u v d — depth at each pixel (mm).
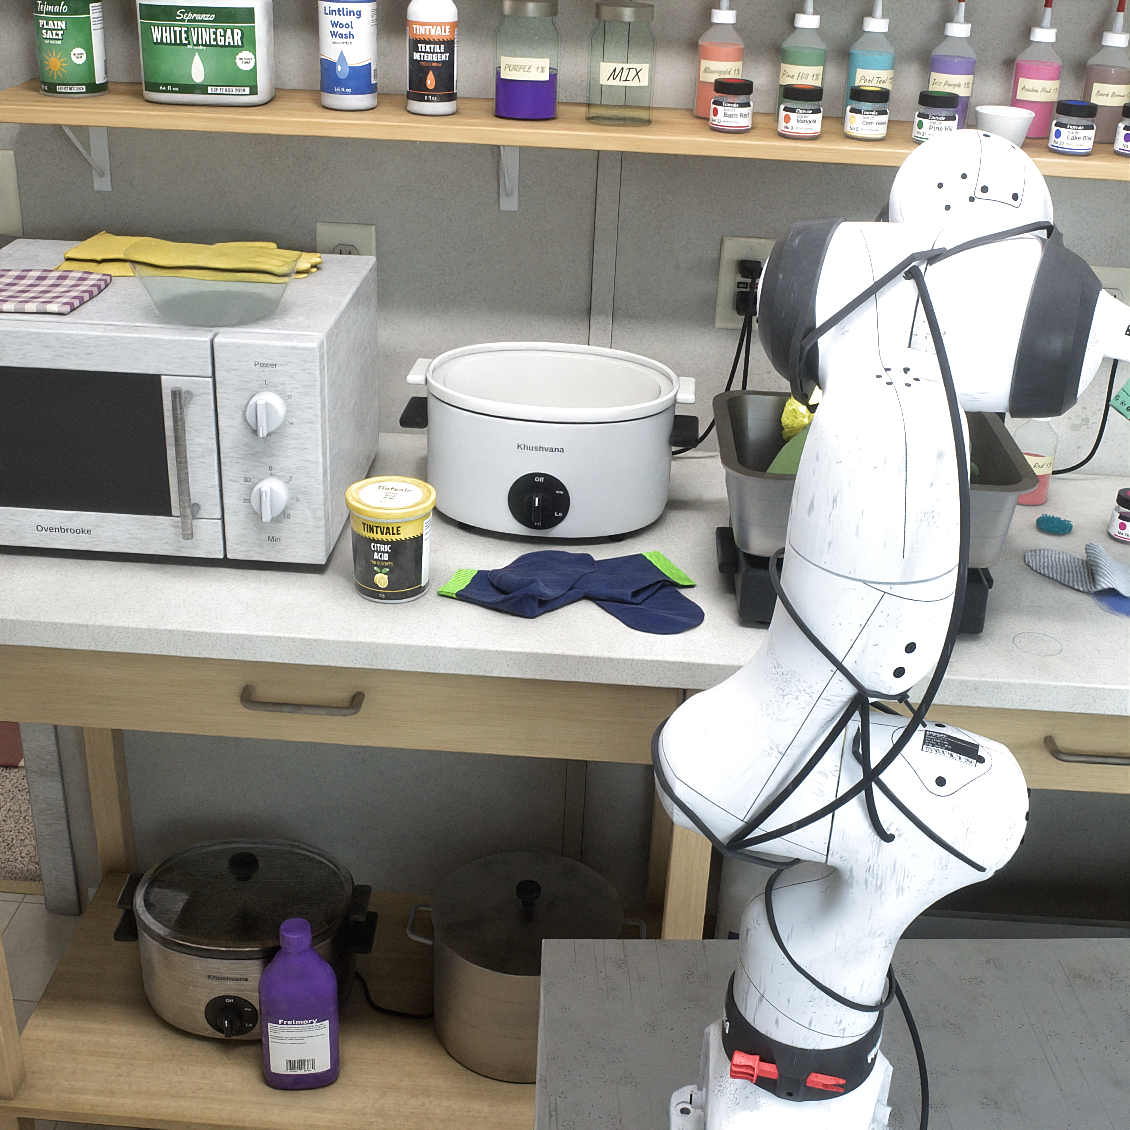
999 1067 1250
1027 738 1576
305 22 1829
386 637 1527
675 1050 1254
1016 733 1574
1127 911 2356
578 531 1724
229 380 1547
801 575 922
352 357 1717
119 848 2303
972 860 976
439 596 1613
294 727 1620
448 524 1780
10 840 2643
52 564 1643
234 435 1574
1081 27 1781
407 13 1687
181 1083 1938
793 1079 1058
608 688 1576
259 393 1546
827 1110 1071
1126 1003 1326
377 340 1884
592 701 1584
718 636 1558
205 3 1671
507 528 1729
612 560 1705
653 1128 1177
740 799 993
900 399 867
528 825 2343
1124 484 1985
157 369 1546
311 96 1815
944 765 976
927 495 870
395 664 1531
